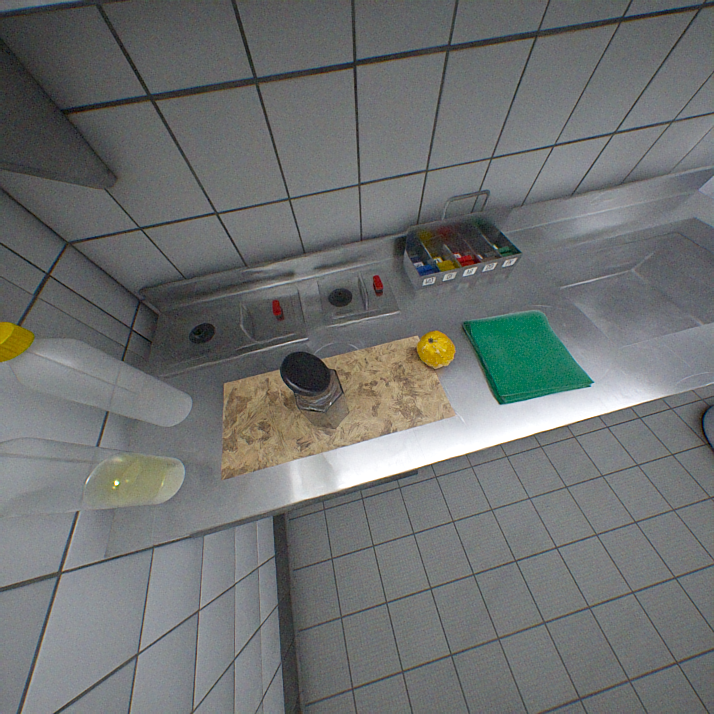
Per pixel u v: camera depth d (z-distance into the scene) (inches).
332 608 37.20
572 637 34.02
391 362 17.95
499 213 20.78
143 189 15.56
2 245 13.44
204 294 22.03
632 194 24.42
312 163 16.61
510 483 43.98
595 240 23.35
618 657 32.82
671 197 25.88
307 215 19.51
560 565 37.91
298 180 17.26
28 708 10.29
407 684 32.88
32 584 11.31
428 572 38.56
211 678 19.68
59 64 11.02
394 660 34.06
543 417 15.22
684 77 17.72
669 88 18.10
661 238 25.76
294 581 39.11
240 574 26.82
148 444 16.08
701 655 32.42
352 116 15.05
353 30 12.28
